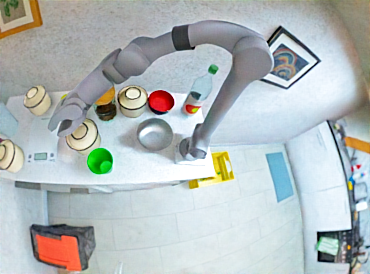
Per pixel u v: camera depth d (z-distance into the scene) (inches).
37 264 17.02
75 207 38.39
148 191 50.14
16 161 11.64
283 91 32.05
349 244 31.83
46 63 14.16
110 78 12.30
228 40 8.07
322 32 14.66
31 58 11.94
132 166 20.40
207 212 53.72
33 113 15.70
